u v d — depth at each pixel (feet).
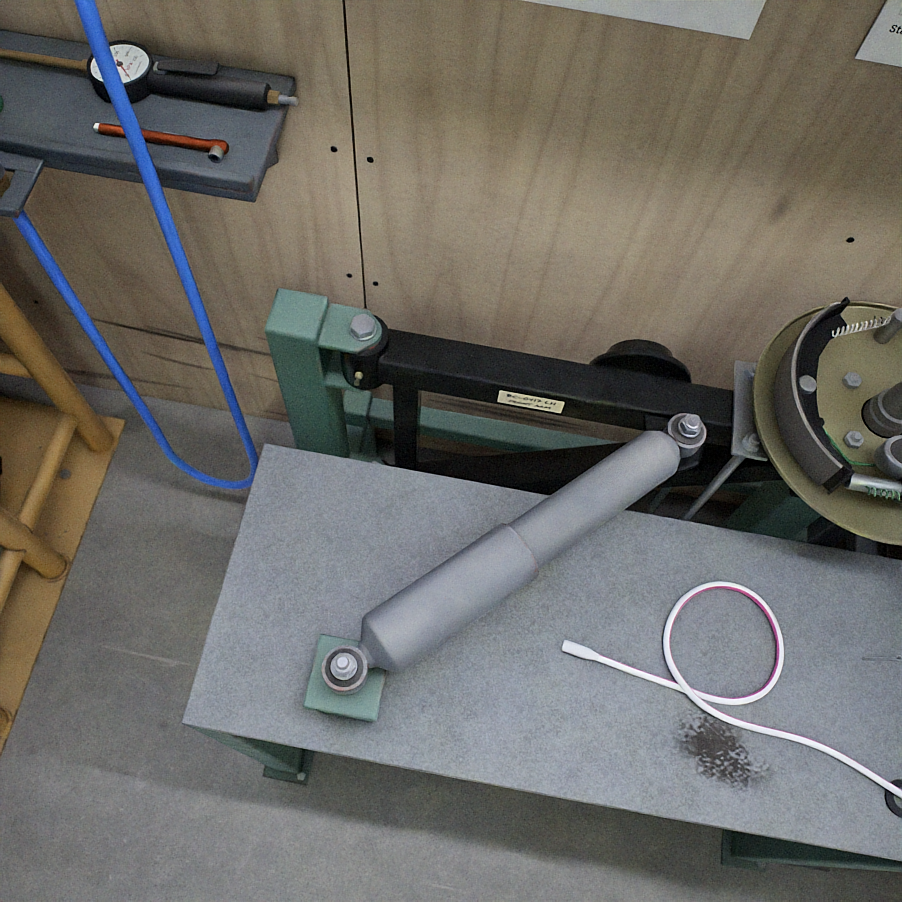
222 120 2.943
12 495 5.465
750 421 3.109
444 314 4.270
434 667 2.979
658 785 2.854
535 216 3.501
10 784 4.774
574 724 2.923
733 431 3.089
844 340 3.156
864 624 3.123
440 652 3.002
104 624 5.174
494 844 4.779
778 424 2.960
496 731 2.900
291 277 4.213
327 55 2.945
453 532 3.190
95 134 2.889
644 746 2.904
